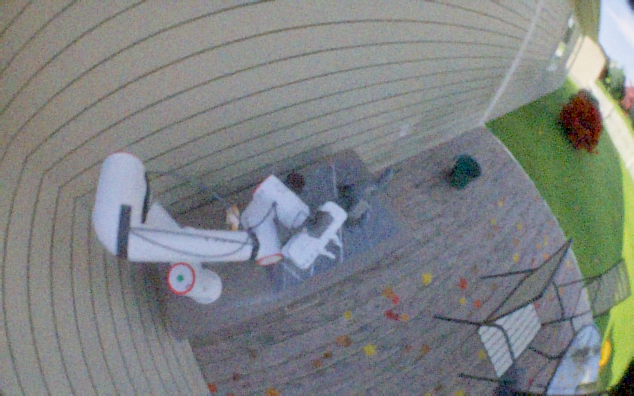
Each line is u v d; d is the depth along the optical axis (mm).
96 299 597
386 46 844
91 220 776
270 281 856
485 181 1789
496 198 1687
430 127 1655
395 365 1071
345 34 731
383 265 1446
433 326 1188
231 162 1042
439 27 828
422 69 1051
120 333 628
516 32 1008
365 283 1386
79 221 681
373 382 1020
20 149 358
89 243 705
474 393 828
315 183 1097
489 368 917
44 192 485
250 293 831
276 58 715
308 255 582
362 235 954
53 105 385
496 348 729
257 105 850
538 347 866
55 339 275
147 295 1005
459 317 1192
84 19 283
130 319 752
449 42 936
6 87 190
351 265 889
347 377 1053
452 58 1056
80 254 616
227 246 504
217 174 1061
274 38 648
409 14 726
